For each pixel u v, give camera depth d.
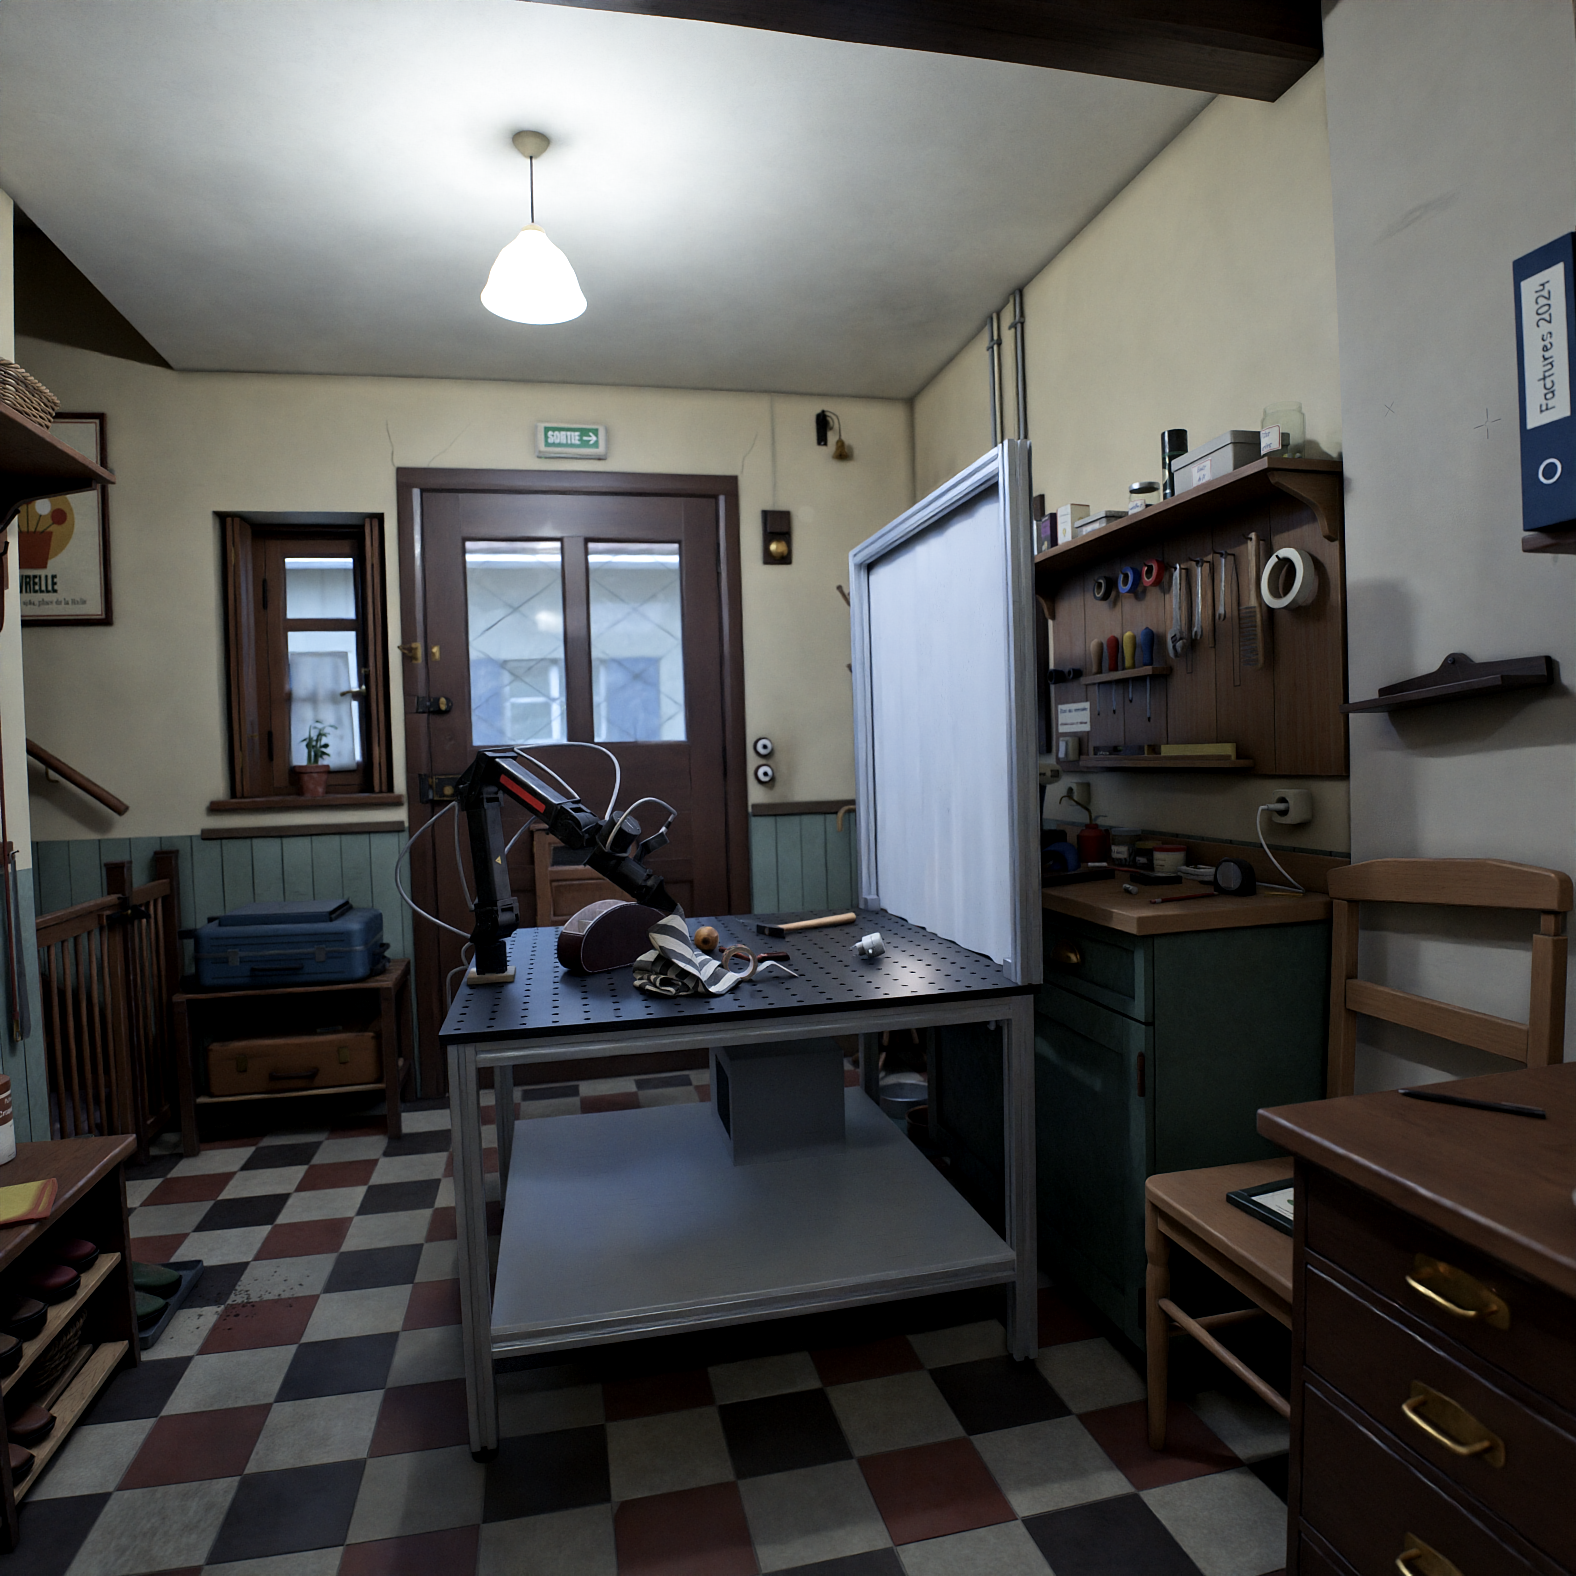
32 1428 1.578
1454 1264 0.877
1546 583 1.344
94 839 3.263
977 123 2.123
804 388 3.697
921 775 2.438
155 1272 2.165
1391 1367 0.949
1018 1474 1.575
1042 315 2.820
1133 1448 1.623
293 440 3.372
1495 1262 0.816
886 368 3.522
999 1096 2.293
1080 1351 1.904
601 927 2.042
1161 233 2.253
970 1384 1.816
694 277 2.799
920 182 2.349
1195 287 2.144
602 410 3.601
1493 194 1.383
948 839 2.275
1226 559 2.067
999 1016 1.819
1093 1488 1.535
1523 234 1.343
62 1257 1.787
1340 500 1.762
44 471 2.101
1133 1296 1.756
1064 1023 1.981
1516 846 1.405
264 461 3.353
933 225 2.550
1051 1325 1.997
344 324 3.003
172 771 3.312
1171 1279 1.726
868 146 2.200
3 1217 1.536
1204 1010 1.727
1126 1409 1.724
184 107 1.952
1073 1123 1.973
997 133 2.160
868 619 2.755
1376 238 1.595
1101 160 2.268
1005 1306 2.075
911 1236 1.916
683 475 3.656
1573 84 1.253
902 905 2.610
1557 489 1.081
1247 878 1.842
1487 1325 0.843
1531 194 1.326
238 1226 2.522
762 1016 1.712
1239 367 2.020
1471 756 1.474
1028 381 2.921
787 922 2.589
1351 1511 0.999
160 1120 3.096
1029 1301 1.848
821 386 3.681
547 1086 3.603
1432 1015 1.481
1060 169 2.303
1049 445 2.816
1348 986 1.647
